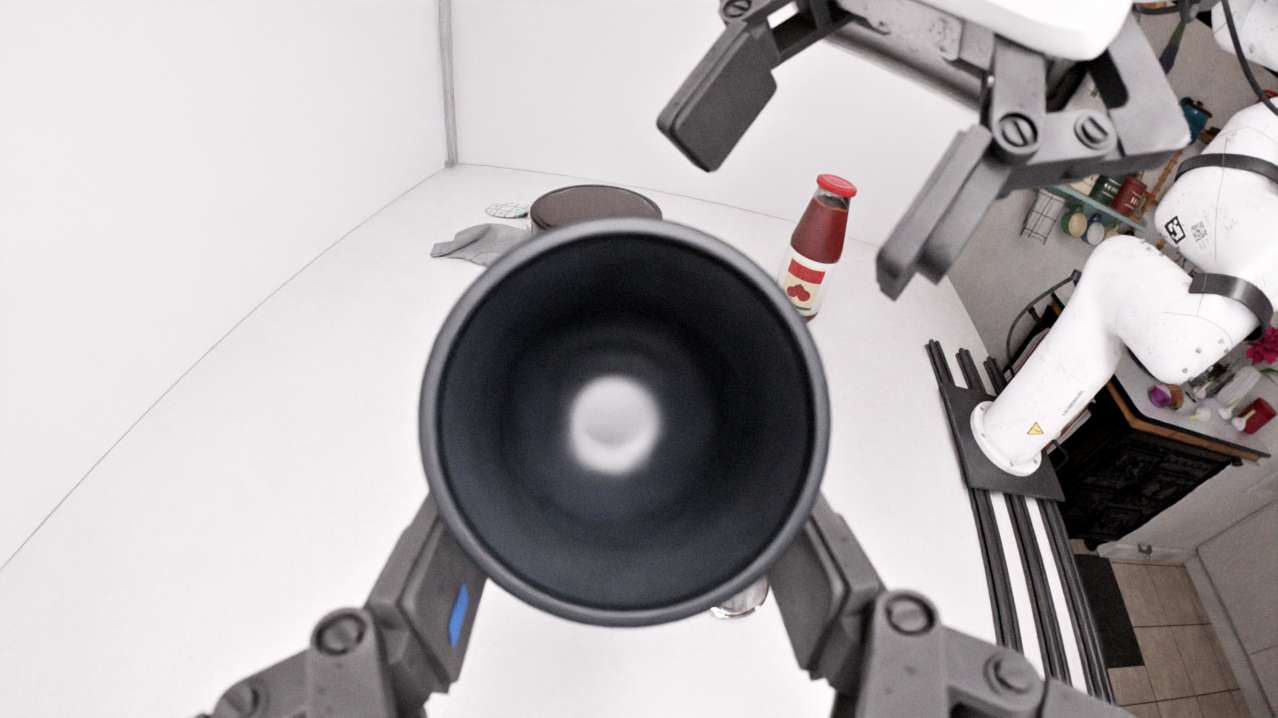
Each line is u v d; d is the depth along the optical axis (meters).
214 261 0.456
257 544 0.309
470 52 0.823
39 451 0.236
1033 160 0.070
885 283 0.091
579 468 0.153
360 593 0.305
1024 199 1.087
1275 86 0.512
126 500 0.290
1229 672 0.717
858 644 0.057
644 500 0.146
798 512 0.077
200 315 0.449
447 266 0.676
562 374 0.156
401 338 0.545
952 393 0.537
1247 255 0.170
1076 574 0.333
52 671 0.153
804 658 0.071
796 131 0.803
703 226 0.858
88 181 0.255
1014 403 0.428
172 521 0.295
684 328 0.140
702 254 0.085
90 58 0.215
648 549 0.107
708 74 0.105
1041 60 0.063
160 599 0.238
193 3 0.296
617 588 0.083
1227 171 0.190
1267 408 0.677
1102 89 0.067
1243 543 0.837
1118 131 0.060
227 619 0.250
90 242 0.274
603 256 0.093
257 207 0.509
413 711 0.057
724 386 0.138
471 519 0.075
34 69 0.169
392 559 0.066
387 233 0.741
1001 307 1.352
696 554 0.093
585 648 0.307
